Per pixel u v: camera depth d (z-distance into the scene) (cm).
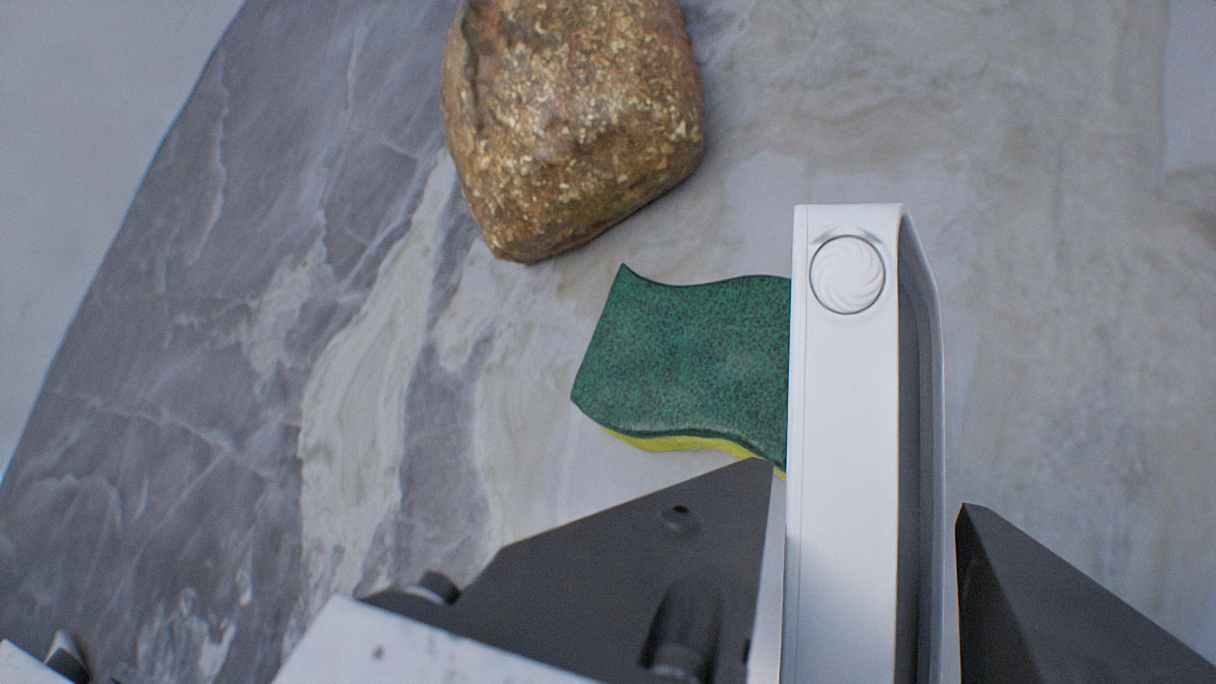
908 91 30.9
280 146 58.5
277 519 42.9
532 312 37.9
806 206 11.4
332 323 46.5
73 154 66.9
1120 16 26.9
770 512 28.0
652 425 29.0
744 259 32.4
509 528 34.0
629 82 31.2
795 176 32.5
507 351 37.8
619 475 31.9
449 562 35.1
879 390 9.9
